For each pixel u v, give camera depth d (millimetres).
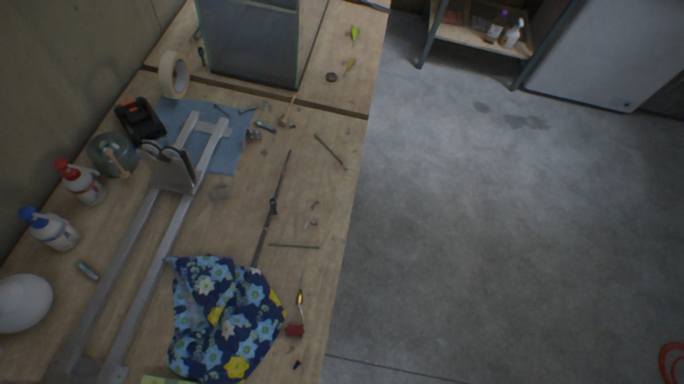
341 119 922
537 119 2182
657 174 2086
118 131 817
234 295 653
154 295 653
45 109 672
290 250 731
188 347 610
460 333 1480
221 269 667
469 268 1631
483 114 2141
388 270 1576
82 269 650
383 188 1786
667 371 1511
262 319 651
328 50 1048
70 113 734
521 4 2362
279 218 763
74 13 690
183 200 733
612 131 2219
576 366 1473
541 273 1666
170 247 686
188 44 986
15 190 646
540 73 2136
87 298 636
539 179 1947
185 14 1046
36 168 681
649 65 1968
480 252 1679
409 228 1693
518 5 2371
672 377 1493
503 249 1703
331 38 1077
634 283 1703
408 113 2062
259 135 841
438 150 1954
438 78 2247
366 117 952
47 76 661
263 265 708
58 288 638
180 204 727
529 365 1451
